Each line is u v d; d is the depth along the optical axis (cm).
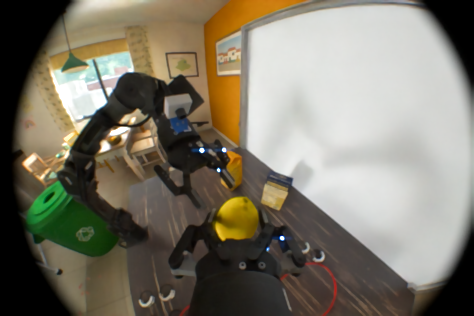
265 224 15.3
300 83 42.9
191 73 208.5
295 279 31.7
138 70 140.7
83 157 14.8
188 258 9.4
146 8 82.7
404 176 23.2
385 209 29.5
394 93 20.2
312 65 36.0
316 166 50.7
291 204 57.9
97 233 61.7
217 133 287.3
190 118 260.5
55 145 97.0
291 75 44.5
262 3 76.3
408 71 15.3
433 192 16.2
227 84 179.7
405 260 22.5
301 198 60.9
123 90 13.5
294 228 47.7
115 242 77.8
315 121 44.1
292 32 35.2
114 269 61.4
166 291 25.9
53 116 78.2
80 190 15.8
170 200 55.7
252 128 82.0
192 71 207.4
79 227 47.8
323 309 22.7
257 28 45.9
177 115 15.2
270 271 8.3
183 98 14.7
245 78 67.9
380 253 31.7
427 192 17.7
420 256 18.0
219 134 283.0
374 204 32.8
